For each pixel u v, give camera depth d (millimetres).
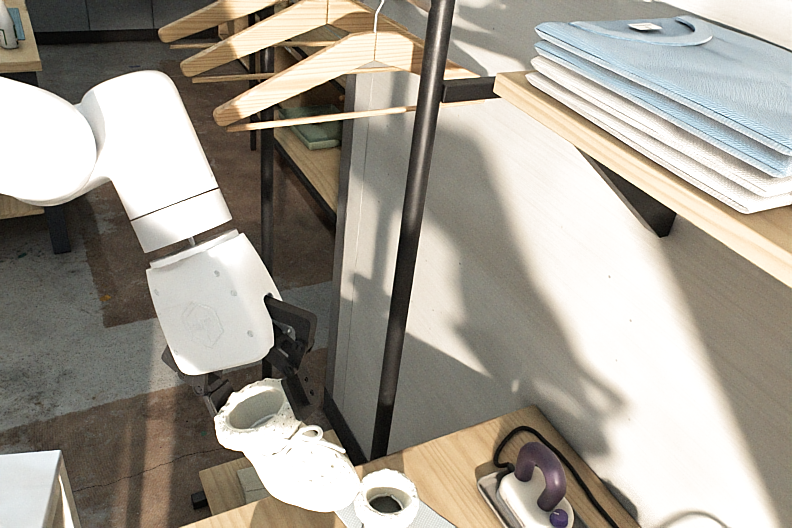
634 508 913
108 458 1840
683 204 483
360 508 769
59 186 453
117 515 1704
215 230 2817
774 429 702
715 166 467
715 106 461
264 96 776
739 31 657
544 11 893
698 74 509
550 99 601
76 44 4439
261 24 889
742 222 447
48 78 3928
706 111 467
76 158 452
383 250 1477
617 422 912
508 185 1032
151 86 513
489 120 1045
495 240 1090
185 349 564
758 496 734
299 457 570
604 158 542
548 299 996
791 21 611
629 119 523
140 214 523
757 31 641
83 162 458
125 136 507
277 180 3230
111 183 3036
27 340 2173
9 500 851
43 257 2538
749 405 724
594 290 905
